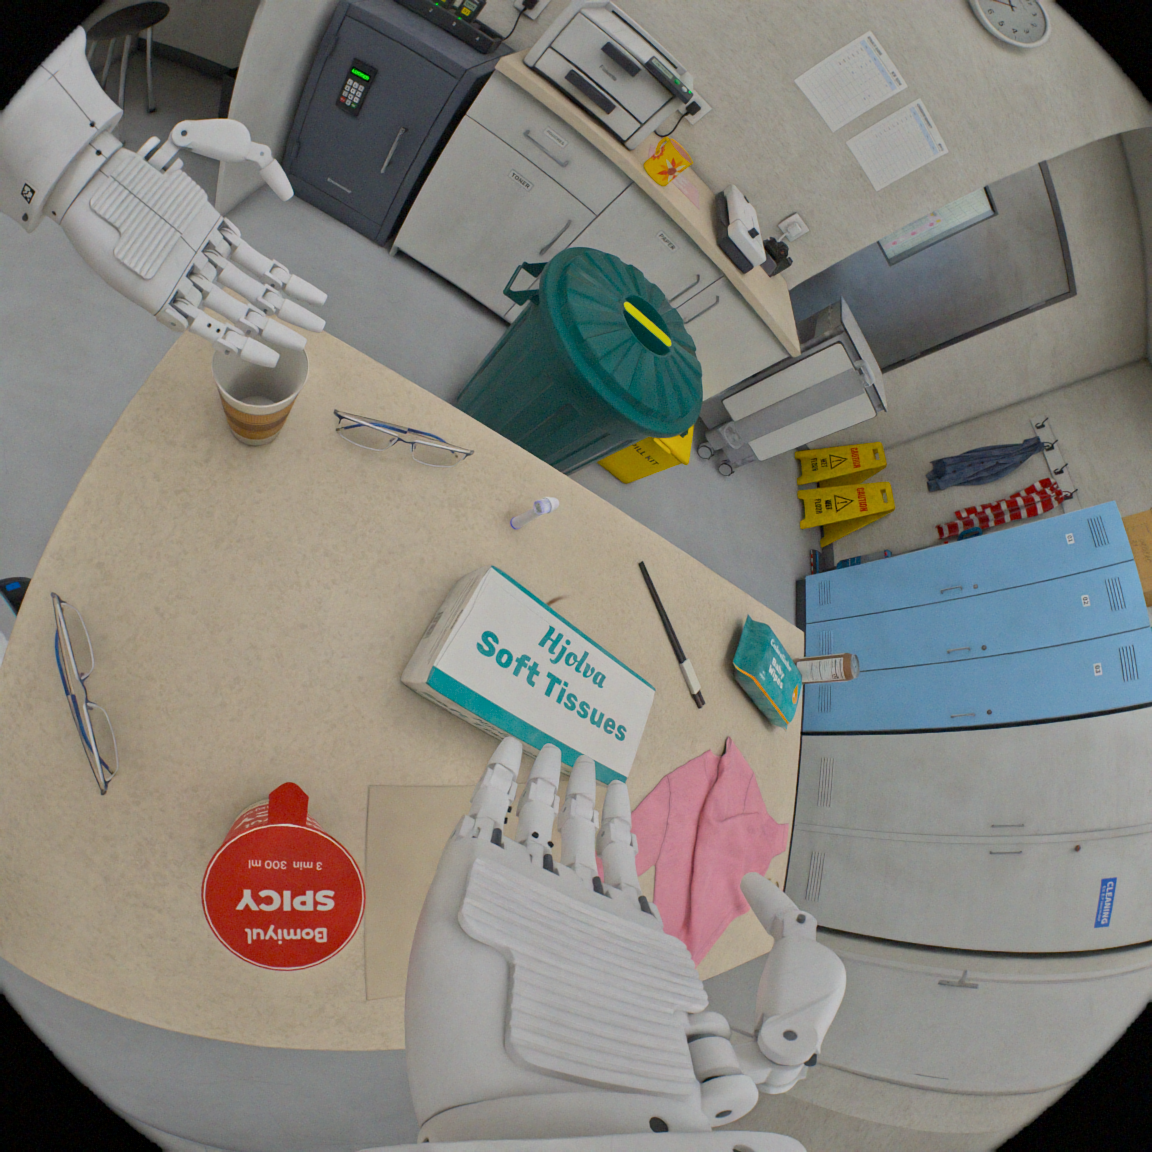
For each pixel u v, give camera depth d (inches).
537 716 14.41
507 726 13.63
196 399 11.61
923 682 67.39
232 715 10.79
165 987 6.53
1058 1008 17.15
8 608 14.82
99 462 9.28
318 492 14.00
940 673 65.47
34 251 20.00
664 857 20.00
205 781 9.74
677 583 25.21
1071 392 69.20
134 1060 11.87
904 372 87.37
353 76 28.22
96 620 8.67
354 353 15.74
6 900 3.98
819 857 67.58
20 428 20.76
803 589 97.94
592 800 7.39
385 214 44.17
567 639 15.94
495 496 18.70
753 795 25.85
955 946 41.83
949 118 29.40
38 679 7.09
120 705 8.66
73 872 6.15
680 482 77.54
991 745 53.38
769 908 4.88
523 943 3.08
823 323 63.88
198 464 11.46
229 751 10.45
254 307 8.68
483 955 2.85
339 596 13.80
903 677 70.81
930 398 91.04
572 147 34.60
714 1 26.87
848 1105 16.31
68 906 5.58
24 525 20.78
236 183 33.03
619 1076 2.00
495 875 3.84
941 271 63.37
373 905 11.66
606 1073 2.00
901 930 49.88
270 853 7.53
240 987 8.06
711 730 24.48
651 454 59.67
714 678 25.63
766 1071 2.42
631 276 37.85
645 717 17.55
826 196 45.08
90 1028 10.64
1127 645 39.81
